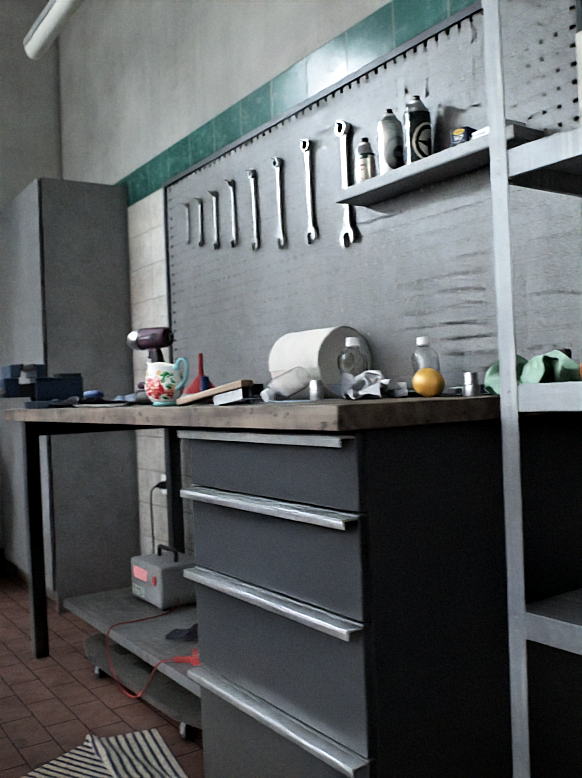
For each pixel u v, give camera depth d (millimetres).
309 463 1308
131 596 2829
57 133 4364
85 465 3443
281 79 2490
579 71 1277
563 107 1588
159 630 2401
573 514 1493
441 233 1891
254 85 2643
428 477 1283
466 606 1326
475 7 1765
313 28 2351
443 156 1739
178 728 2089
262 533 1442
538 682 1426
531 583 1421
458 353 1858
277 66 2521
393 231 2035
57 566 3362
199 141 2970
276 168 2460
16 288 3684
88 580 3437
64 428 2861
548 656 1444
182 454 3179
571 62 1594
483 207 1777
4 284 3909
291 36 2450
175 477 3094
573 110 1568
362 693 1208
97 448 3475
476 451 1348
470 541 1334
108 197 3531
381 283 2082
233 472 1525
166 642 2280
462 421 1303
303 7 2390
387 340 2069
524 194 1679
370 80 2091
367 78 2135
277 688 1416
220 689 1540
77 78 4125
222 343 2821
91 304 3475
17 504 3834
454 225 1855
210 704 1641
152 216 3351
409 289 1992
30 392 2634
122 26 3592
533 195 1659
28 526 2781
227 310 2783
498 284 1276
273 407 1301
